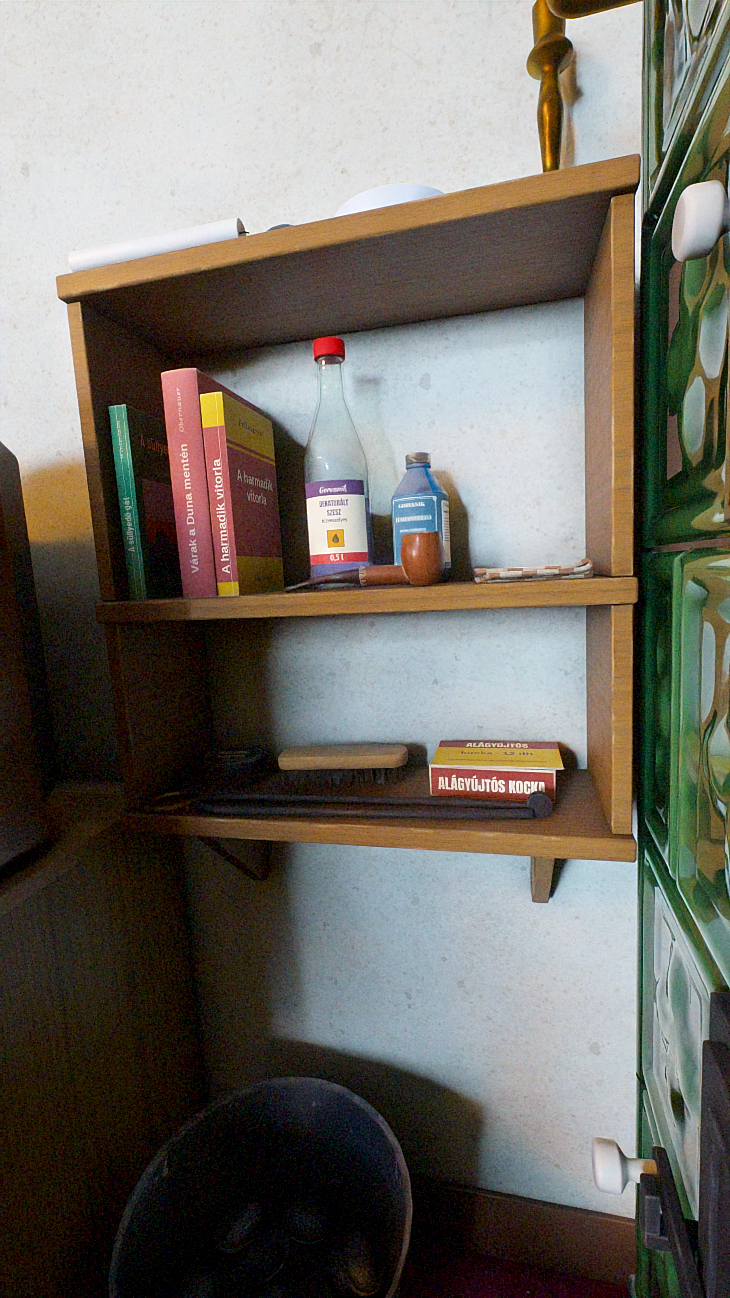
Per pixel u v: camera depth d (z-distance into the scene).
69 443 0.706
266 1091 0.674
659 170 0.407
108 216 0.653
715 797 0.330
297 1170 0.675
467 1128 0.713
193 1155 0.629
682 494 0.386
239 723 0.706
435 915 0.682
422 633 0.637
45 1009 0.527
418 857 0.676
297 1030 0.751
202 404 0.512
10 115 0.663
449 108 0.557
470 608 0.458
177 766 0.635
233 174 0.614
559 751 0.621
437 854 0.670
